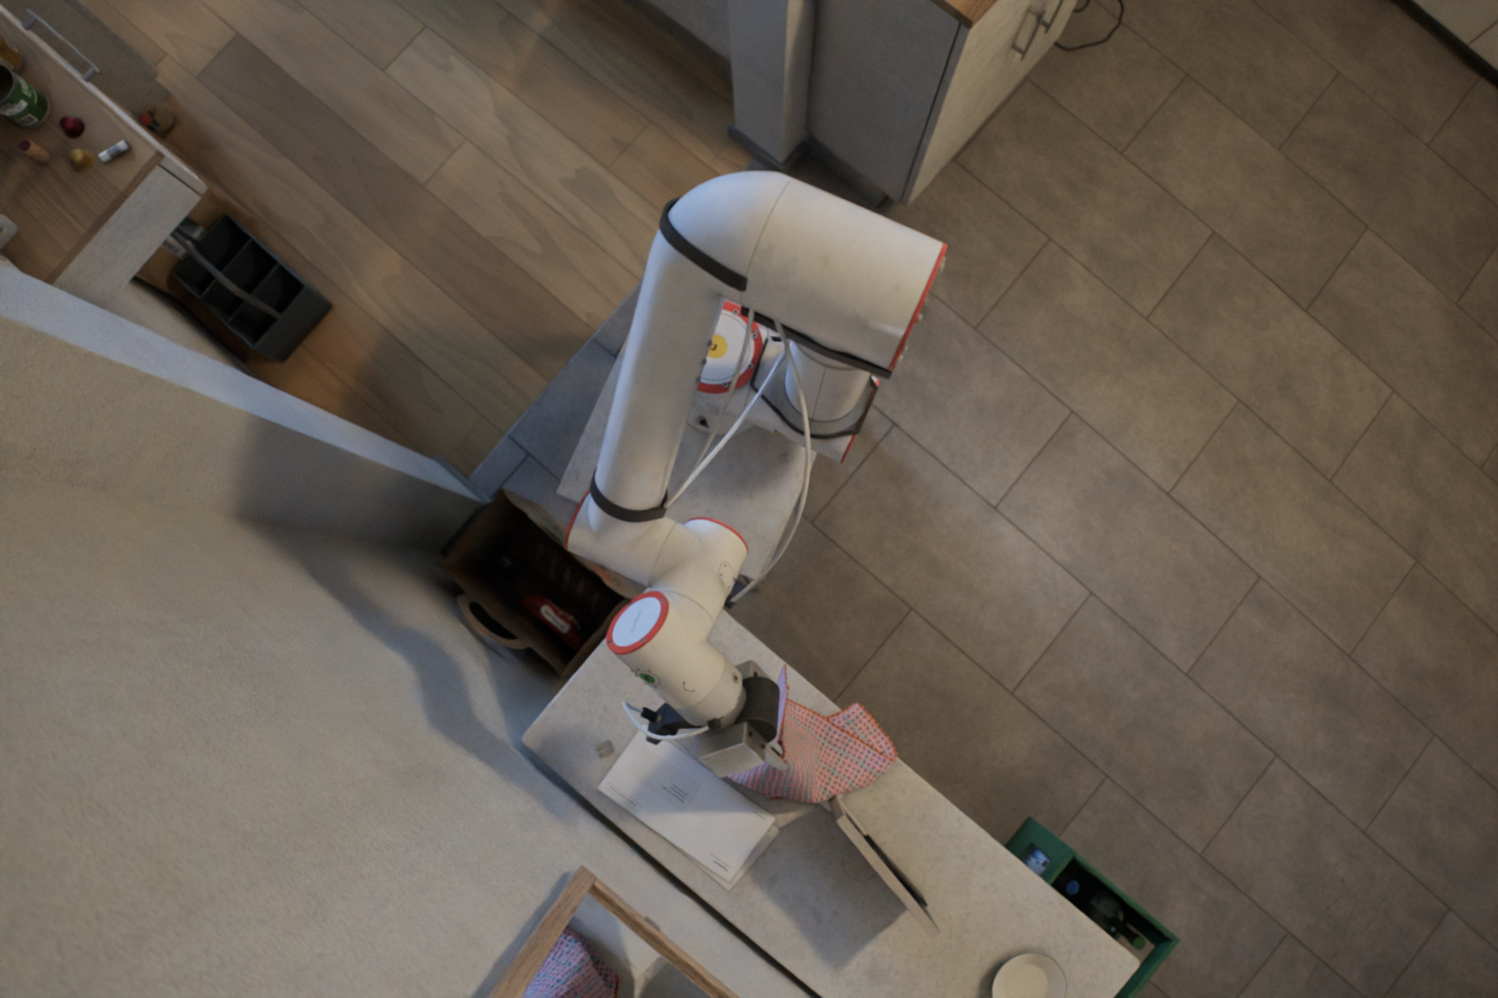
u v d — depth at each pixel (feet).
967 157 7.669
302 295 7.095
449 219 7.620
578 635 6.642
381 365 7.522
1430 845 7.227
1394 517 7.441
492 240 7.604
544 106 7.698
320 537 5.121
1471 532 7.432
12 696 2.037
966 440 7.481
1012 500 7.444
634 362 3.001
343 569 4.946
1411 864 7.215
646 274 2.849
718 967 3.976
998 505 7.441
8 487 2.832
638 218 7.620
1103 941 4.469
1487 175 7.683
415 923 2.544
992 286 7.582
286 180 7.648
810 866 4.498
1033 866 6.800
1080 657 7.348
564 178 7.647
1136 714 7.313
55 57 5.093
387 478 5.508
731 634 4.585
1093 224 7.627
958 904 4.484
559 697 4.560
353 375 7.516
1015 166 7.664
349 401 7.498
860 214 2.614
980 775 7.276
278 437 4.178
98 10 7.779
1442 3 7.351
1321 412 7.509
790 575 7.395
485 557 7.018
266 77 7.724
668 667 3.306
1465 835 7.233
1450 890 7.197
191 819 2.176
